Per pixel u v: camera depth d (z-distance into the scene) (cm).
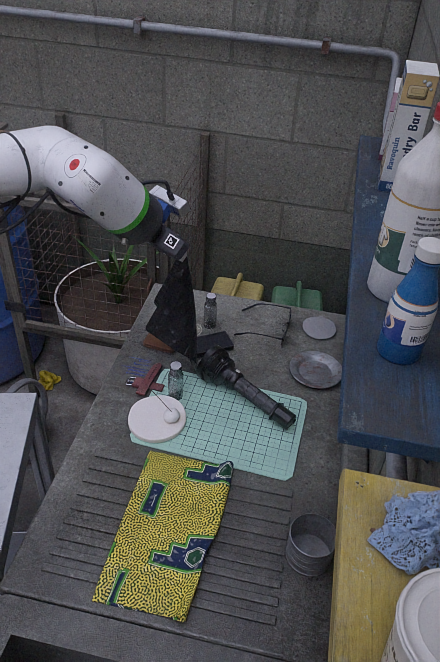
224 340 150.6
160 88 201.7
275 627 98.0
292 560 104.9
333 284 237.4
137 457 123.0
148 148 216.6
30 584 101.3
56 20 190.6
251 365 146.3
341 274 233.7
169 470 120.0
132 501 114.2
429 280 62.0
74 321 218.9
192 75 196.7
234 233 231.9
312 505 116.4
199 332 154.9
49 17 189.8
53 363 248.3
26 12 190.3
